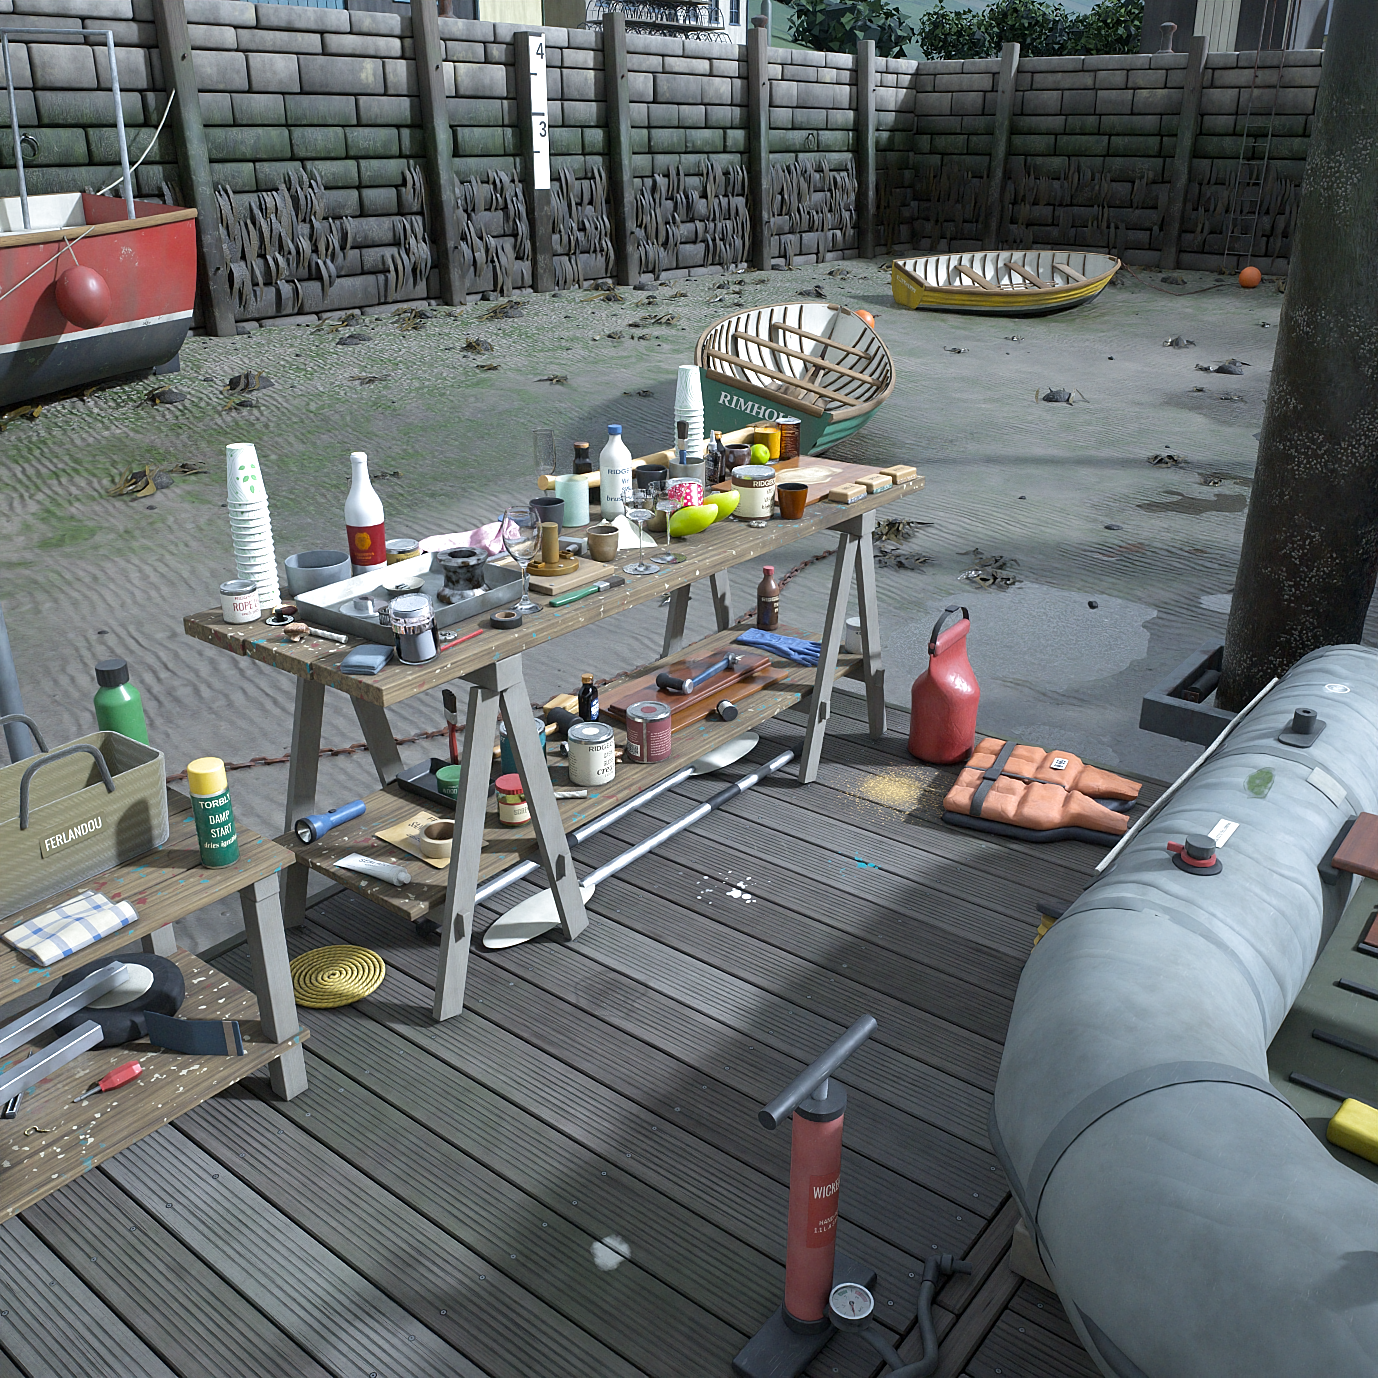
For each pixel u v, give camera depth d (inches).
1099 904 77.03
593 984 110.19
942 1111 95.60
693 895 123.17
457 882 101.93
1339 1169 53.53
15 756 94.86
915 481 143.90
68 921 80.32
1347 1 138.80
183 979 99.00
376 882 105.34
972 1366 75.39
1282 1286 48.69
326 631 99.83
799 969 112.13
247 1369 75.20
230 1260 82.68
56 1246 83.59
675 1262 82.71
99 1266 82.12
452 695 120.41
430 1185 88.85
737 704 138.40
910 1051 101.94
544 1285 81.00
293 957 113.79
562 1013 106.53
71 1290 80.32
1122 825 130.50
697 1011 107.10
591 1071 99.86
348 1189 88.44
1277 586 161.26
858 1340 77.17
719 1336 77.47
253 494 101.10
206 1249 83.50
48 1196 87.62
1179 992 66.71
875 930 117.63
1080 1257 55.58
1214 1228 51.37
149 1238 84.31
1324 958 92.73
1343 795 91.36
